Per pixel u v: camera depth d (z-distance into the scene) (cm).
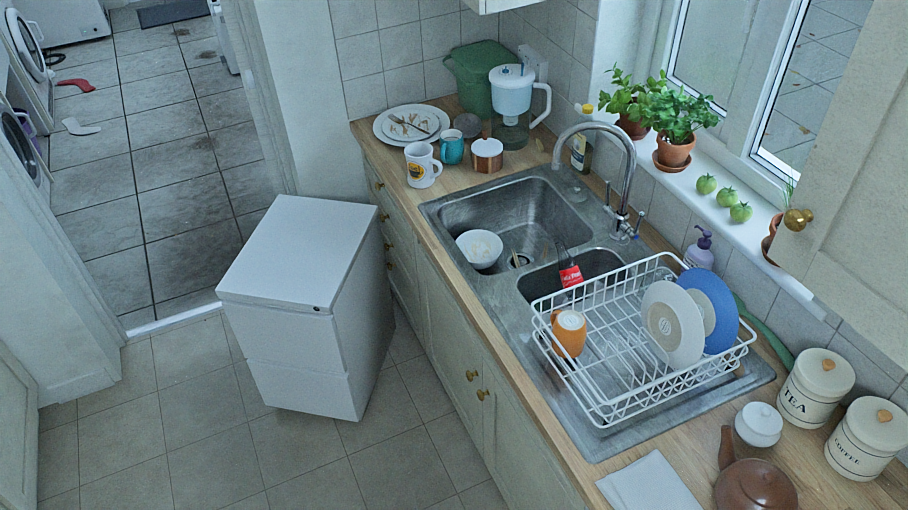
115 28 515.0
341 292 202.7
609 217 179.3
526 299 177.6
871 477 125.2
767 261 146.9
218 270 308.0
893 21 71.7
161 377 264.0
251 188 354.4
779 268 145.2
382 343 256.3
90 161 380.2
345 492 224.8
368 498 222.9
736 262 156.2
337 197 251.3
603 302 159.3
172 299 295.8
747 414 130.3
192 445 240.7
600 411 137.9
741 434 130.9
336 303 199.6
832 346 136.9
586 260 178.9
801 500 124.3
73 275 245.1
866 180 81.9
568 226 194.8
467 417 219.1
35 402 237.2
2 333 227.5
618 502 124.6
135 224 335.9
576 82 196.9
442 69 233.8
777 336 151.2
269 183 357.0
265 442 240.3
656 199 178.1
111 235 330.4
